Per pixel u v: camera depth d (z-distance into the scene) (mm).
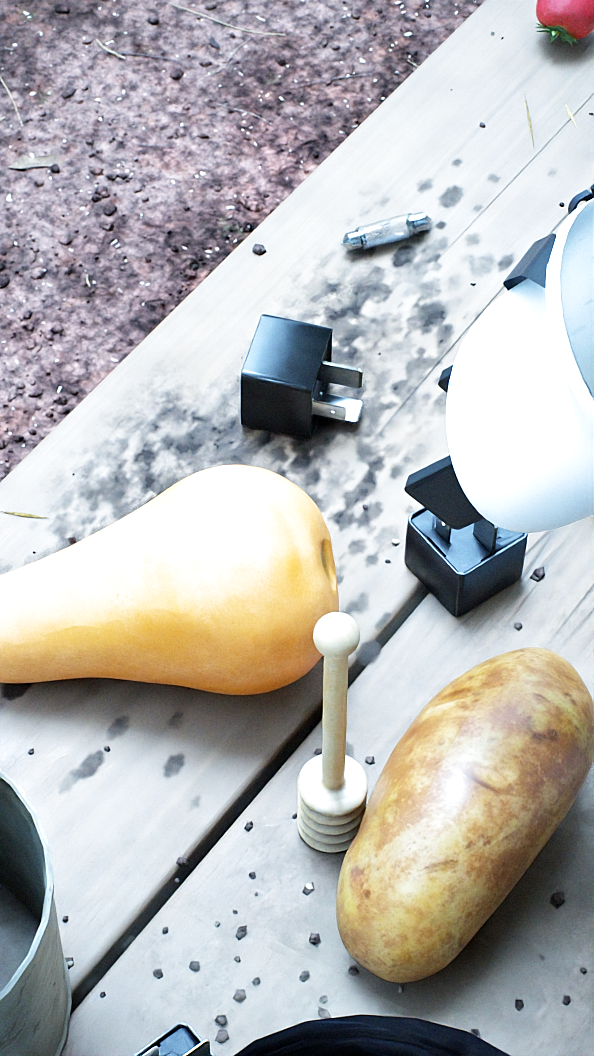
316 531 730
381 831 682
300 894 720
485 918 688
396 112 904
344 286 854
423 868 673
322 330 805
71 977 703
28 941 705
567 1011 700
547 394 583
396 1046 510
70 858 725
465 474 606
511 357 597
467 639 772
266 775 750
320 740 750
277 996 701
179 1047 667
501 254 865
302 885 722
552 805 688
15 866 694
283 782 741
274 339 803
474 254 865
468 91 911
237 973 705
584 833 733
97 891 719
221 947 710
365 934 682
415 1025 500
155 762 744
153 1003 699
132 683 760
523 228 872
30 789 738
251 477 728
